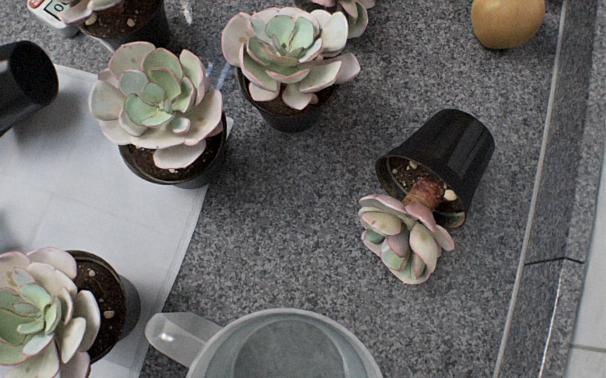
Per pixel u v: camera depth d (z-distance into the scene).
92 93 0.321
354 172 0.448
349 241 0.431
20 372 0.285
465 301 0.415
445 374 0.398
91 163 0.449
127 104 0.327
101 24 0.418
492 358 0.402
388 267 0.400
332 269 0.424
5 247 0.427
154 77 0.334
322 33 0.353
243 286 0.420
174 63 0.335
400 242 0.354
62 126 0.460
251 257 0.427
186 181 0.367
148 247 0.428
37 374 0.286
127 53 0.339
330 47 0.346
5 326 0.286
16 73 0.382
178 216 0.436
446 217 0.416
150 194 0.442
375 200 0.376
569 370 0.334
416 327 0.410
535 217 0.427
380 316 0.412
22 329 0.287
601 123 0.383
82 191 0.442
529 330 0.368
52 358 0.294
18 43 0.391
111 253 0.426
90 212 0.436
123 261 0.424
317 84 0.344
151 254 0.426
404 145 0.392
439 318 0.412
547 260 0.381
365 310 0.414
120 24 0.418
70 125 0.460
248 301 0.416
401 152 0.379
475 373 0.398
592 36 0.411
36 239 0.428
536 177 0.444
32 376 0.284
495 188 0.444
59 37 0.489
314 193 0.443
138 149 0.384
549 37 0.490
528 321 0.375
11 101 0.387
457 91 0.471
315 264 0.425
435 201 0.383
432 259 0.340
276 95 0.360
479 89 0.472
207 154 0.385
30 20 0.496
